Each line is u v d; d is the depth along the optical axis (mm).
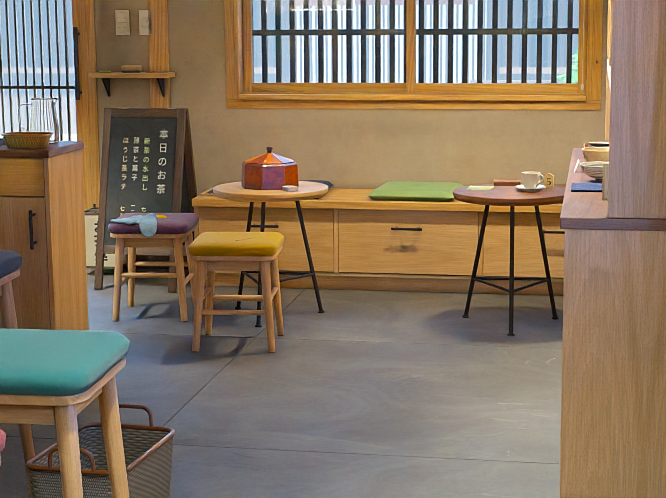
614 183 3552
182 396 4787
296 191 5778
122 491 2763
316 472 3993
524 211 6294
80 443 3603
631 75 3501
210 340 5590
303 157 6907
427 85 6791
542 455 4128
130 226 5857
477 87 6749
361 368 5138
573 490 3704
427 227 6416
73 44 7034
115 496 2766
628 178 3544
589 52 6570
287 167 5840
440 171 6796
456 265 6421
